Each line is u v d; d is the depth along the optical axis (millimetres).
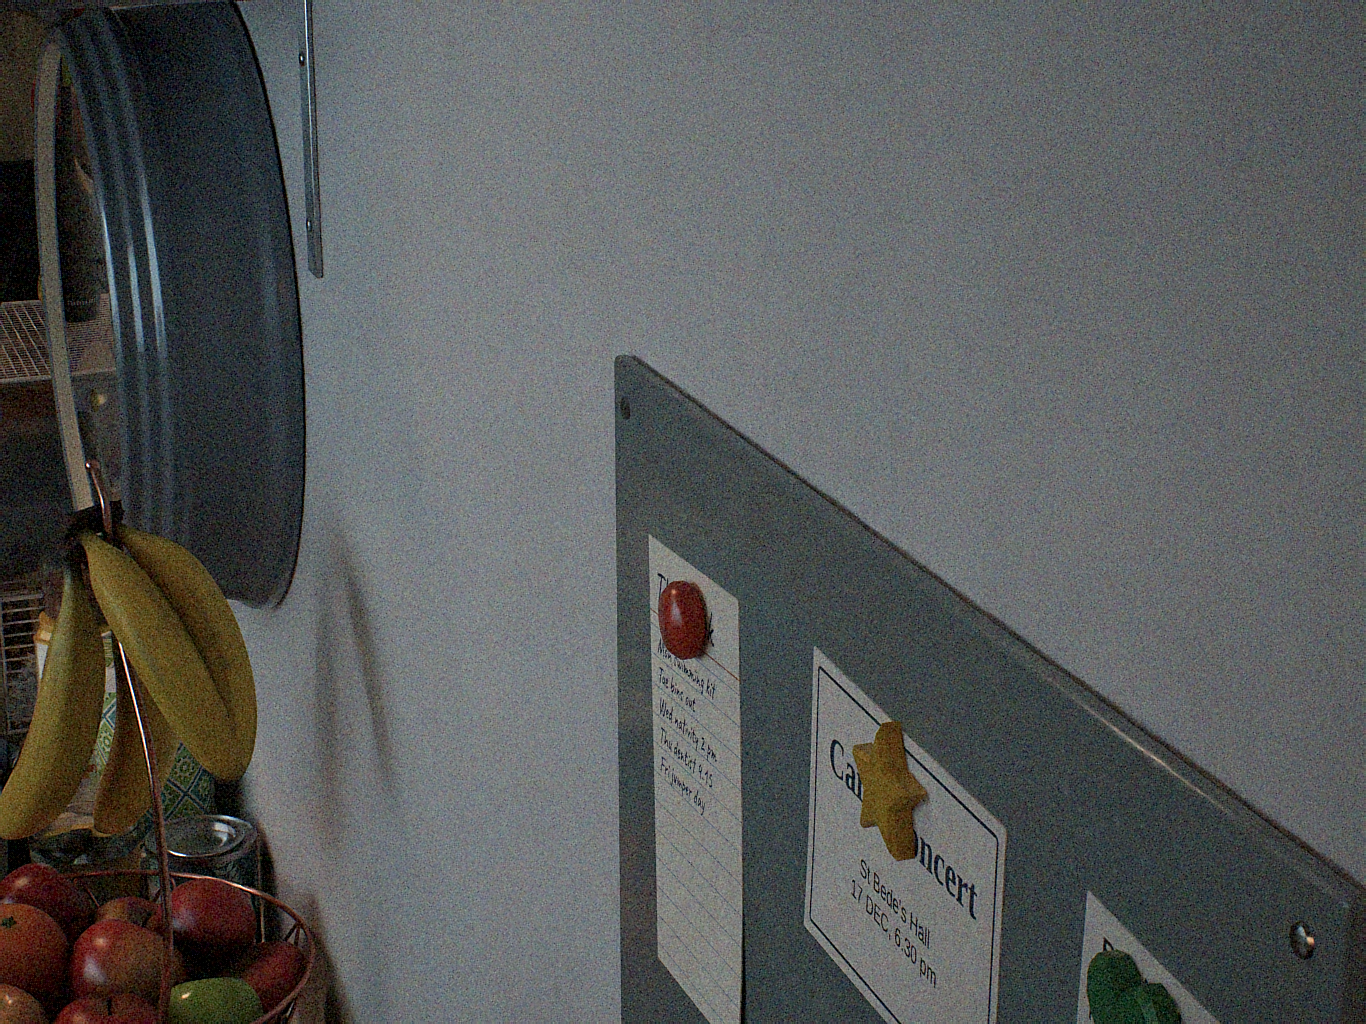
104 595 1623
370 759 1698
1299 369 656
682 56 1038
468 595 1427
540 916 1358
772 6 948
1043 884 798
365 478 1630
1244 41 664
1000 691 812
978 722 829
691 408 1052
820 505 936
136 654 1609
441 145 1386
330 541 1745
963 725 839
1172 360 712
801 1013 999
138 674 1741
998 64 789
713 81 1010
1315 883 658
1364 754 646
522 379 1290
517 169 1262
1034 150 774
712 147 1018
